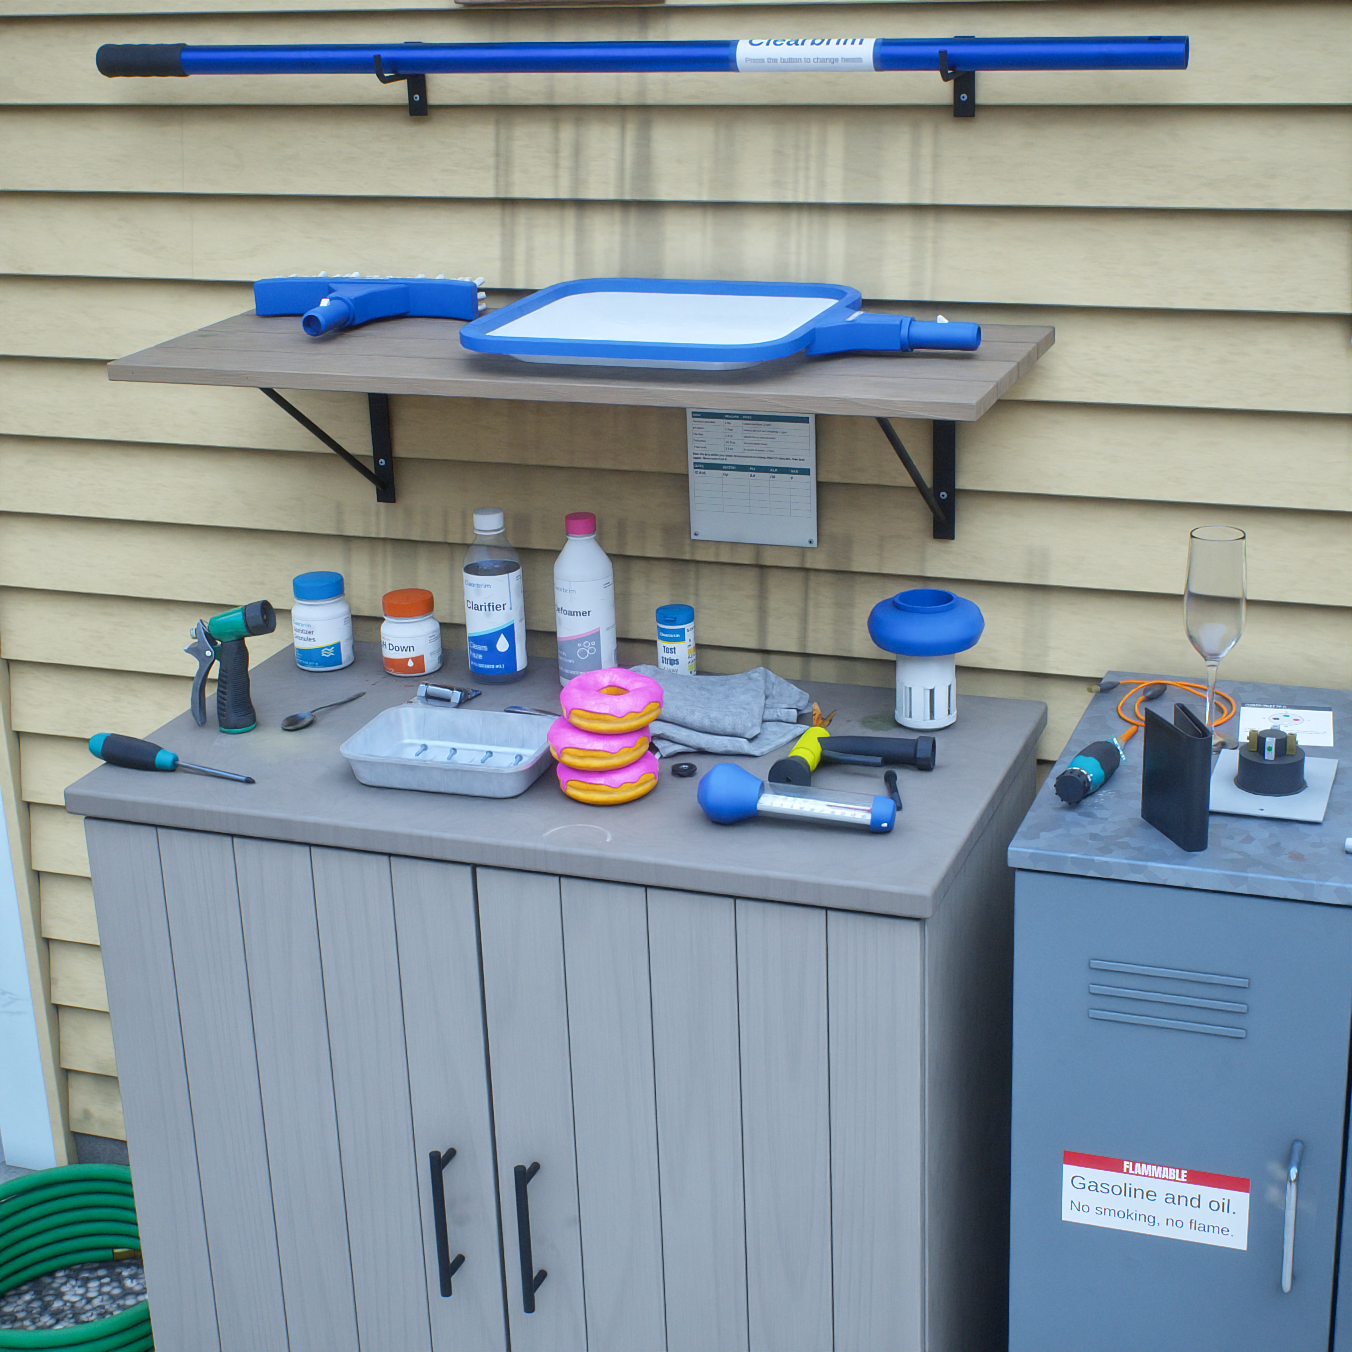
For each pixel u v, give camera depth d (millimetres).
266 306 2594
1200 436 2401
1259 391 2356
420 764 2312
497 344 2245
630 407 2617
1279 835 2065
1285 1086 2050
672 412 2600
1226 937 2022
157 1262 2580
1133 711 2369
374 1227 2451
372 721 2425
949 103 2366
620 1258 2349
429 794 2335
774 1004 2184
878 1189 2212
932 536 2537
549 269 2584
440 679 2661
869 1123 2191
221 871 2363
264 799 2339
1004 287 2411
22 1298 3009
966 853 2197
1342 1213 2122
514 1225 2383
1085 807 2140
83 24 2702
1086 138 2340
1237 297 2331
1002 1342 2655
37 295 2846
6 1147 3322
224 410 2801
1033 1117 2150
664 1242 2323
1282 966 2013
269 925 2365
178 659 2944
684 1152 2278
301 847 2318
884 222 2444
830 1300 2276
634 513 2655
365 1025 2364
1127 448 2429
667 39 2459
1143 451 2424
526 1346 2432
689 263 2526
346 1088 2401
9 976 3209
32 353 2863
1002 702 2521
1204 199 2310
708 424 2574
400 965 2323
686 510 2632
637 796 2290
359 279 2569
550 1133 2328
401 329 2506
